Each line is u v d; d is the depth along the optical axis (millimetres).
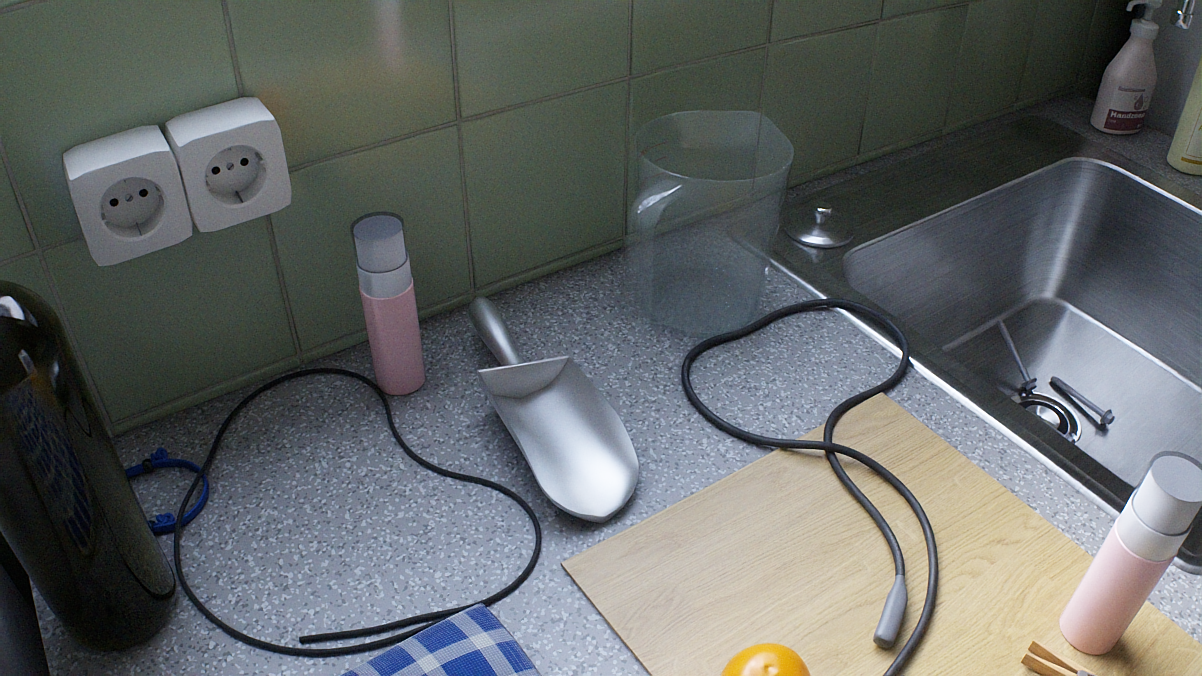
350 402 663
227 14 527
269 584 533
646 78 741
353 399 666
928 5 894
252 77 557
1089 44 1128
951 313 992
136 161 499
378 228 598
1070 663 471
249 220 610
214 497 587
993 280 1015
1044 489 595
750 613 519
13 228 514
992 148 1002
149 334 609
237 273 625
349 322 704
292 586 533
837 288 777
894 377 679
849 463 614
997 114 1080
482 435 638
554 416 647
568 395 656
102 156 497
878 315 736
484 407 661
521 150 710
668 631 510
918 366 694
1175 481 414
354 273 683
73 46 481
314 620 514
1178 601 516
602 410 630
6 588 567
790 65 828
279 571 541
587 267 803
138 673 478
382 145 640
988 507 580
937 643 499
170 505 580
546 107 701
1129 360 1004
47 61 476
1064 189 1014
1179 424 916
